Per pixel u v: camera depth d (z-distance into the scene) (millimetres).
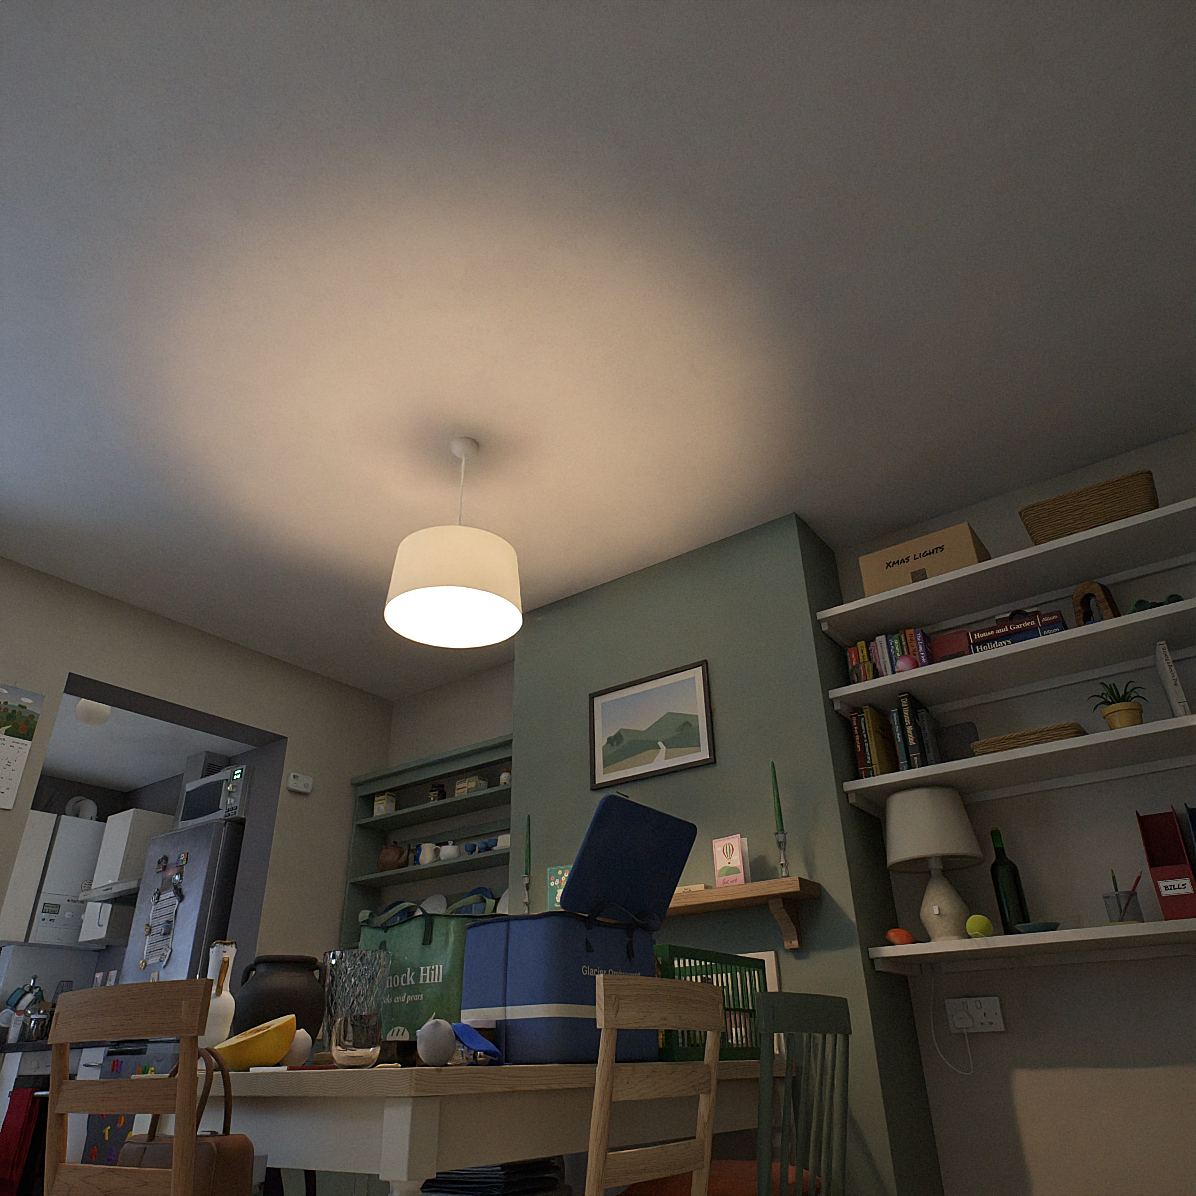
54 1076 1505
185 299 2194
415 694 4529
